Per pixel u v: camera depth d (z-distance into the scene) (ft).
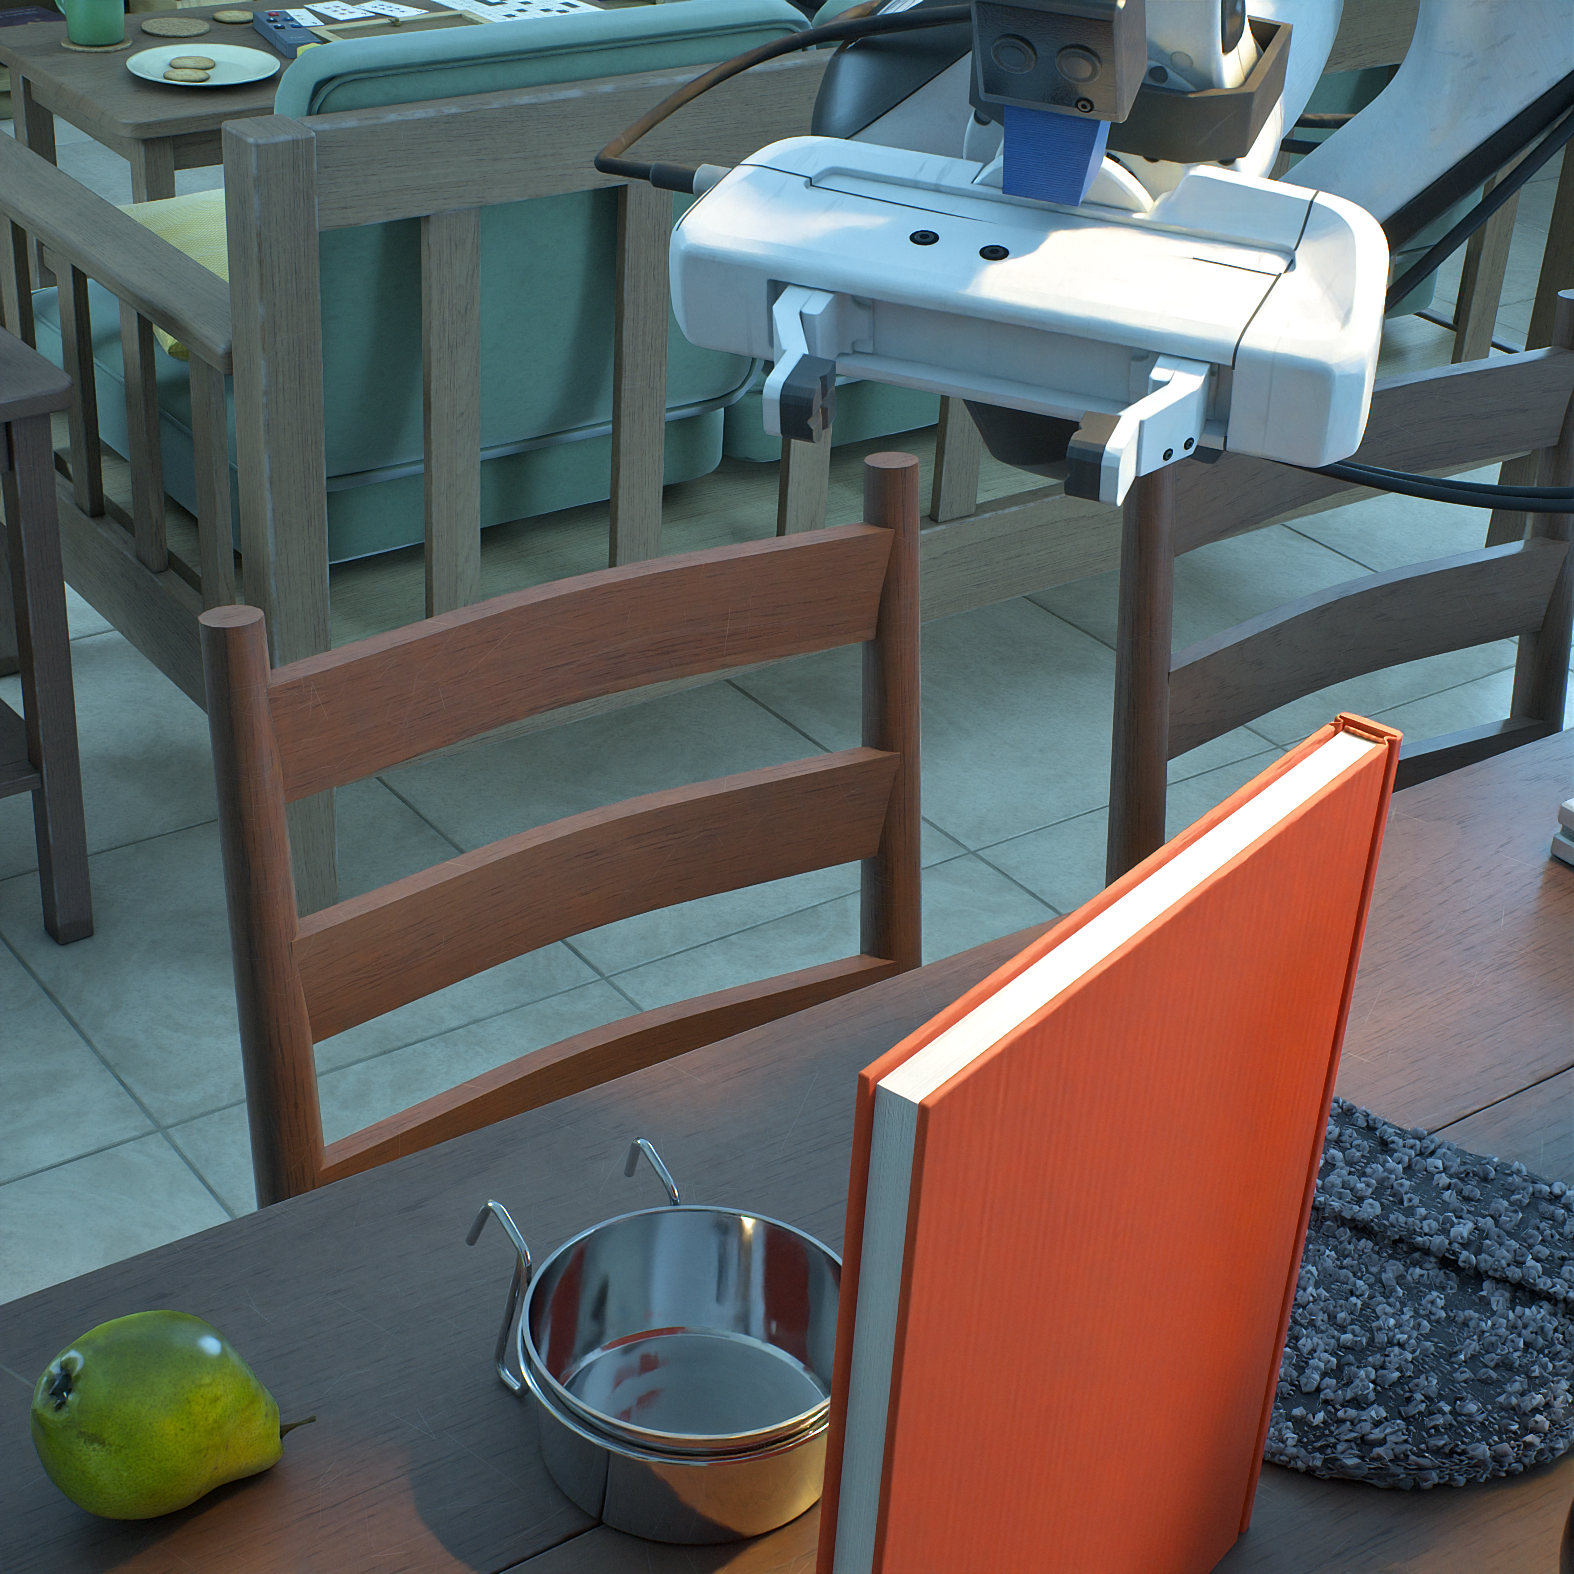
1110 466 2.260
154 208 9.007
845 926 8.659
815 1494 3.005
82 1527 2.930
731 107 7.765
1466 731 5.604
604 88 7.485
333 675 3.877
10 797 9.065
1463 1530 3.045
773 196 2.528
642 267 7.853
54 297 9.314
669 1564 2.932
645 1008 8.192
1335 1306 3.255
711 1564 2.936
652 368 8.038
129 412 8.194
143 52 11.796
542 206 7.715
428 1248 3.370
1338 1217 3.381
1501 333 14.019
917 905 4.707
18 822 8.927
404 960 4.134
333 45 7.254
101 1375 2.808
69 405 7.460
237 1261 3.328
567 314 7.978
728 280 2.477
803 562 4.344
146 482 8.226
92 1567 2.881
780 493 8.616
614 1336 3.220
